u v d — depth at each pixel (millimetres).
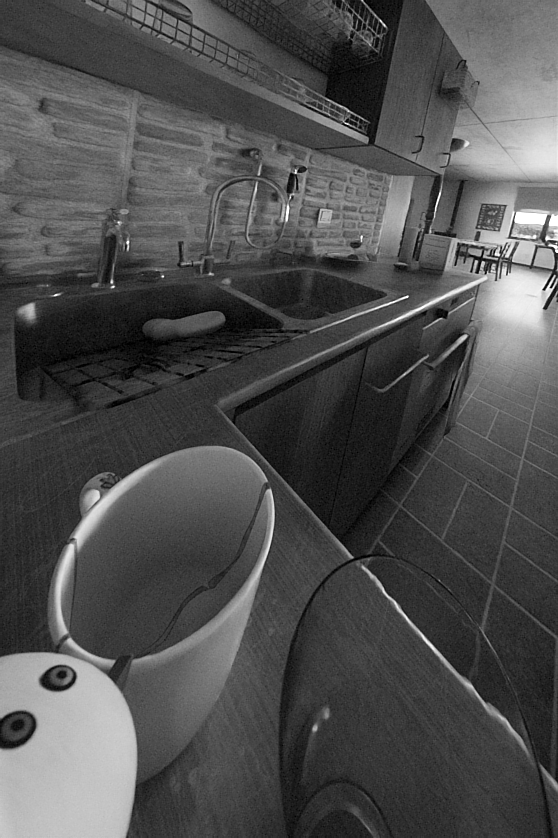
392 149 1060
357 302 912
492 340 2273
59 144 615
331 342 496
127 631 146
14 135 565
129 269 768
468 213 8037
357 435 664
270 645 150
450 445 1159
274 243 1055
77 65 579
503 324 2677
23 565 170
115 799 55
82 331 584
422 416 1058
